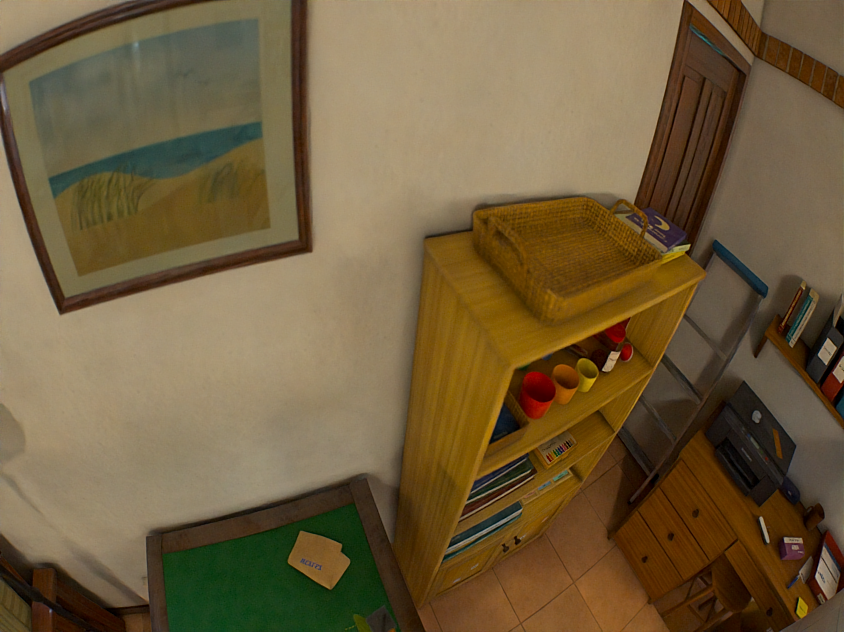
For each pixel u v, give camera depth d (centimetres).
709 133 113.2
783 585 71.9
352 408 95.2
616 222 79.7
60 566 75.6
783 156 97.9
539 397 89.3
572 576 153.5
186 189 49.0
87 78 32.6
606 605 140.7
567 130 77.6
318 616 80.0
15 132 28.7
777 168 102.0
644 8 66.6
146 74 37.4
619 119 82.9
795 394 103.9
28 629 49.6
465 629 135.8
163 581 75.5
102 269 47.1
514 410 82.3
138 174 43.7
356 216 67.0
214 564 83.8
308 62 48.9
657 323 97.4
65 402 54.1
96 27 29.7
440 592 138.5
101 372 56.2
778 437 103.5
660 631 125.9
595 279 68.7
